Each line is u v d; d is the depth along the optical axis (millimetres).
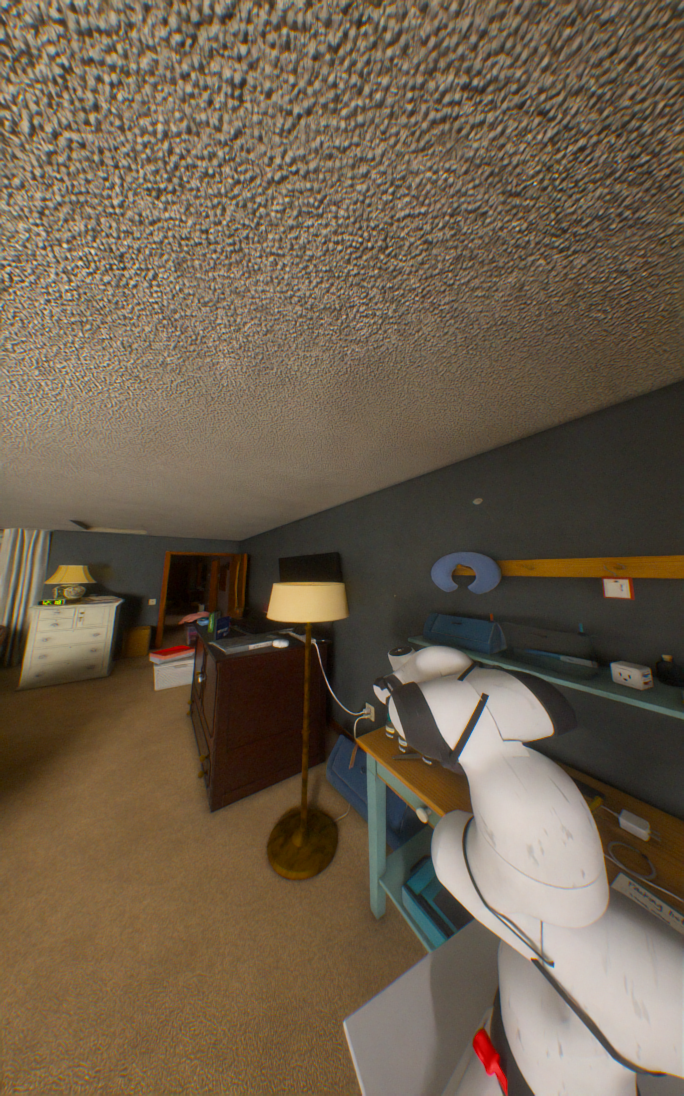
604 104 275
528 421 859
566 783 253
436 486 1261
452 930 655
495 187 335
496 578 915
